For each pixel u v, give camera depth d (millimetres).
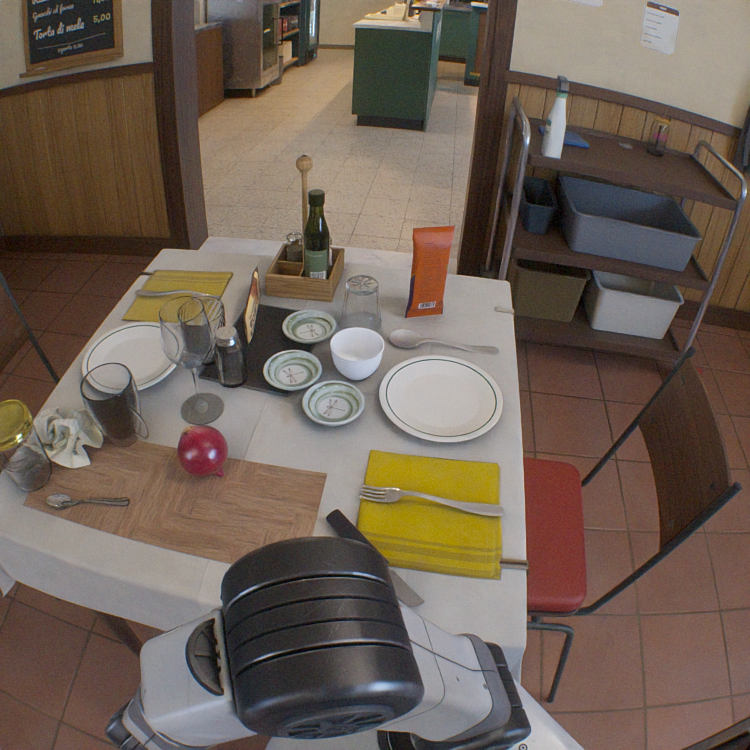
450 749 299
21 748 898
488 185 2249
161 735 209
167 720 186
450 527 735
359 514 742
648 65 1794
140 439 812
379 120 4386
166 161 2309
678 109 1870
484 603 650
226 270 1187
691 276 1869
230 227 2922
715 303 2453
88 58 1948
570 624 1362
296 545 197
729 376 2218
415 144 4118
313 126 4387
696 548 1542
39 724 972
